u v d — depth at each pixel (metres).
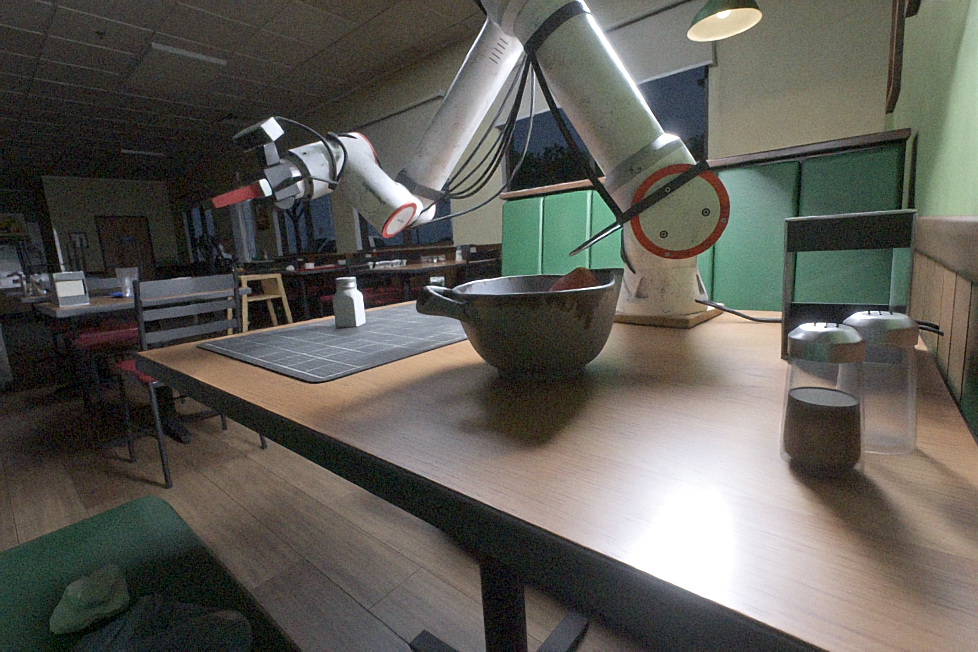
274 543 1.382
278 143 6.699
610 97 0.555
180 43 3.939
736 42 2.791
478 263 3.730
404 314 0.978
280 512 1.548
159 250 10.348
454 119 0.757
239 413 0.471
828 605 0.168
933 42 0.803
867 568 0.184
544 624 1.023
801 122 2.646
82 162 7.970
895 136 0.970
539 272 1.590
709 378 0.430
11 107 5.149
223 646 0.459
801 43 2.588
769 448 0.288
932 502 0.223
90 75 4.455
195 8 3.421
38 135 6.252
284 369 0.571
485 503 0.250
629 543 0.209
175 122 6.107
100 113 5.551
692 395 0.390
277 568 1.270
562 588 0.217
